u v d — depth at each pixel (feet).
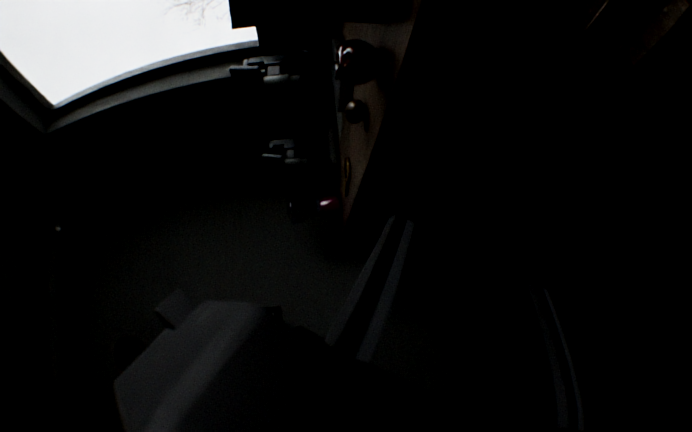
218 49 3.042
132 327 3.961
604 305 1.564
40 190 3.586
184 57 2.995
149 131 3.761
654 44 0.441
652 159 1.014
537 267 2.664
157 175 5.026
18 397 1.513
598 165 1.660
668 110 0.737
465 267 4.538
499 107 1.850
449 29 0.851
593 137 1.665
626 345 1.172
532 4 0.644
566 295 2.132
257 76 2.072
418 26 0.759
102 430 2.963
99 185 4.874
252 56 3.221
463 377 4.016
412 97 3.959
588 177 1.811
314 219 4.891
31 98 2.196
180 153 4.640
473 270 4.257
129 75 2.900
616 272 1.463
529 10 0.678
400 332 4.297
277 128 4.444
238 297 4.357
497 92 1.828
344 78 1.199
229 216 4.824
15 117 2.001
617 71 0.846
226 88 3.288
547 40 0.810
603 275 1.627
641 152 1.124
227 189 4.997
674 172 0.794
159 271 4.384
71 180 4.193
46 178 3.786
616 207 1.482
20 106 2.002
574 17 0.618
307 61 2.338
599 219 1.704
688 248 0.660
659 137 0.898
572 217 2.080
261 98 2.352
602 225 1.666
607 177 1.565
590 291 1.781
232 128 4.224
